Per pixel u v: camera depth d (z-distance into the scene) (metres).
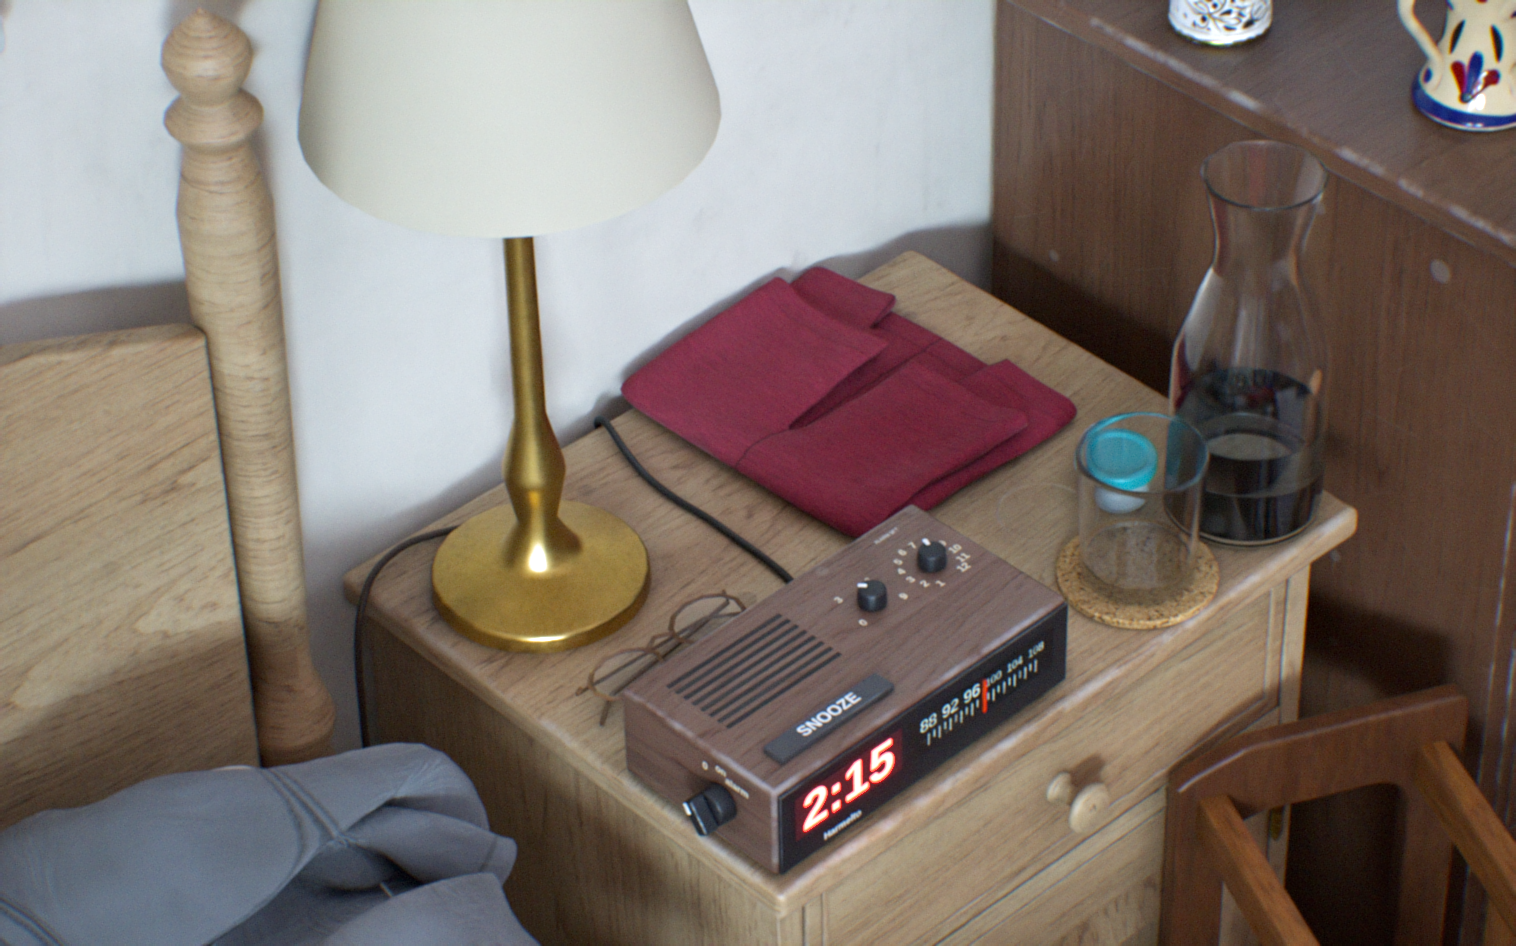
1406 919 2.747
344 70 2.259
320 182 2.440
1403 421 2.657
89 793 2.436
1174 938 2.686
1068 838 2.576
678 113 2.284
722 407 2.668
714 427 2.650
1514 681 2.730
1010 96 2.810
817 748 2.337
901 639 2.408
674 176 2.288
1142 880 2.687
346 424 2.553
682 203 2.682
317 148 2.299
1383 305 2.621
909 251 2.829
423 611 2.542
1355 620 2.784
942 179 2.867
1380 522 2.719
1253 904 2.555
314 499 2.564
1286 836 2.781
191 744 2.479
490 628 2.509
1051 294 2.874
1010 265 2.894
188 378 2.336
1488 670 2.704
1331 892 2.940
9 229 2.287
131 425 2.321
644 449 2.664
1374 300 2.626
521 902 2.627
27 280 2.313
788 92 2.706
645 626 2.527
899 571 2.455
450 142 2.234
